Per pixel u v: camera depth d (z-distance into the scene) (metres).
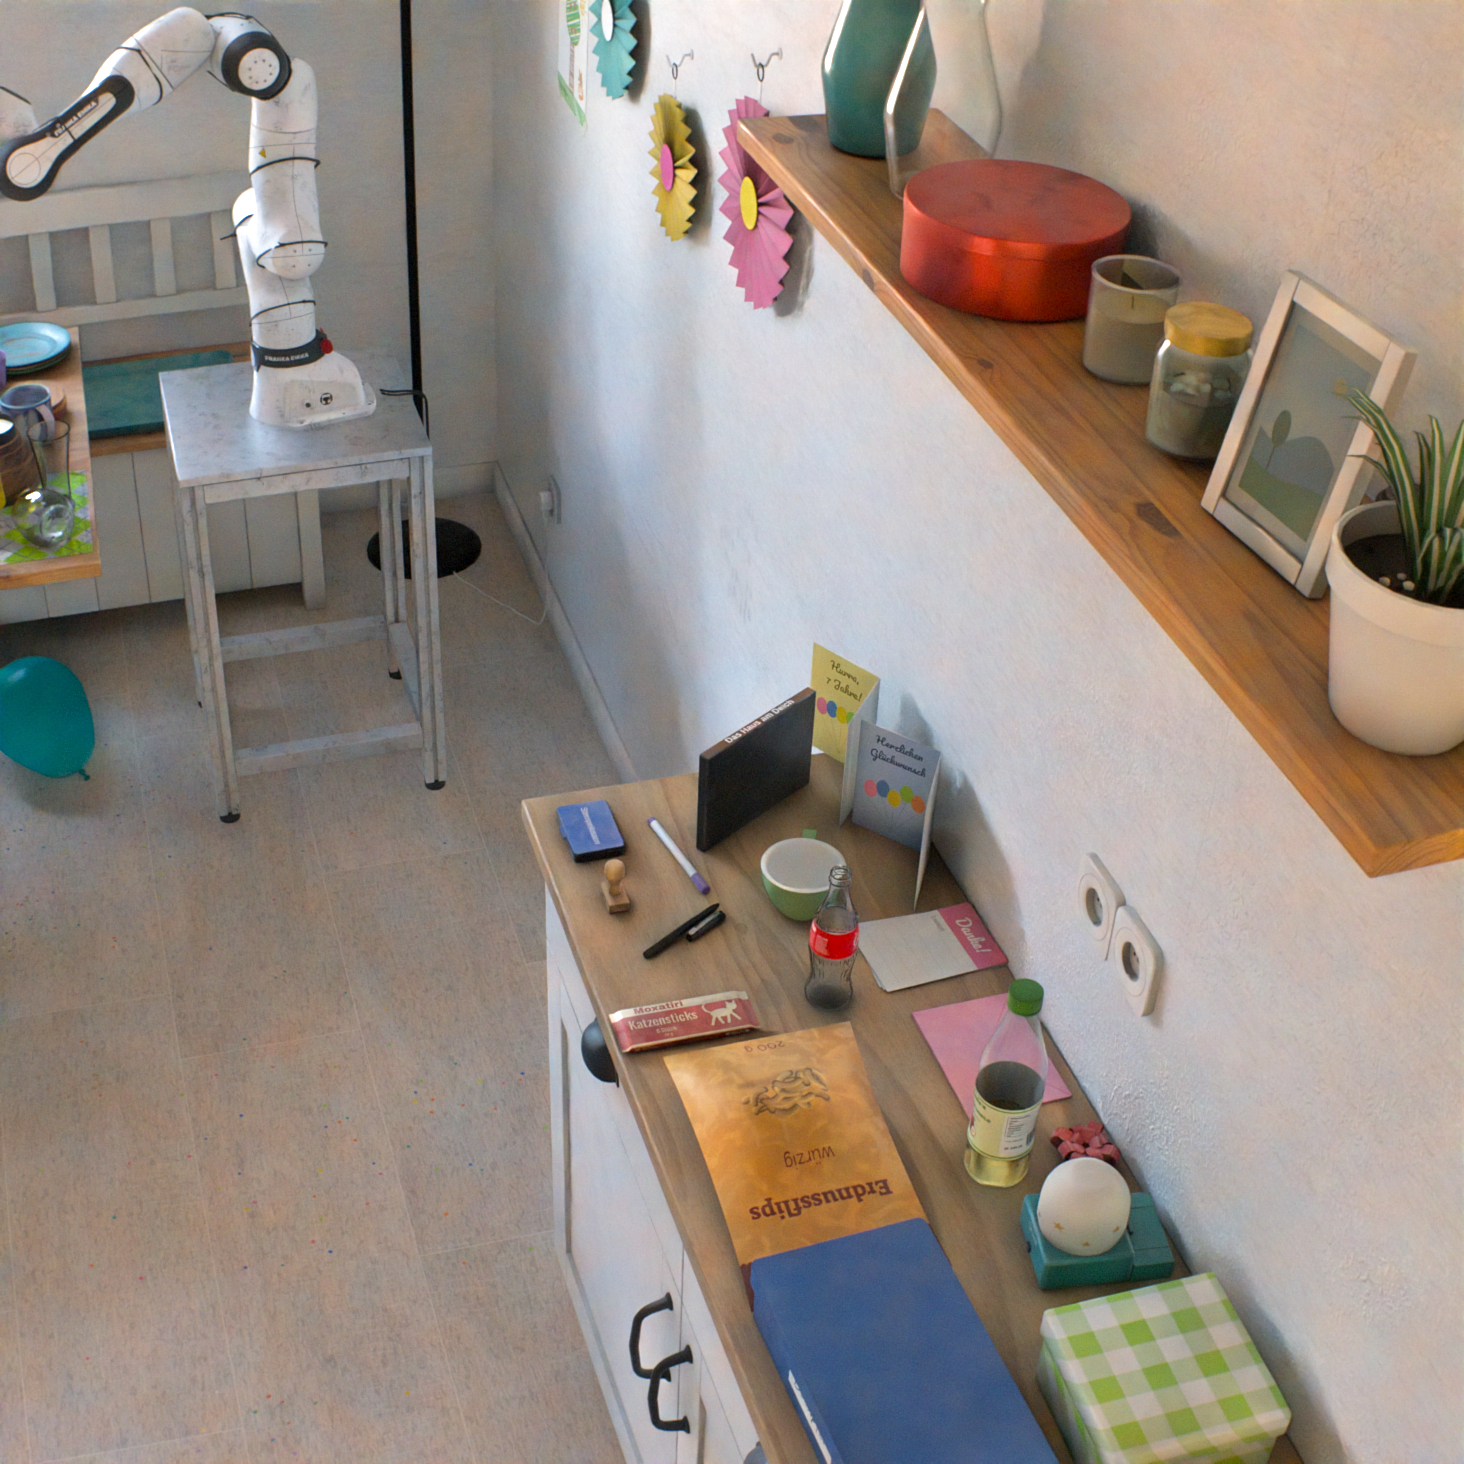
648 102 3.180
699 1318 2.090
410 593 4.529
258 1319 2.946
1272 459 1.391
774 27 2.569
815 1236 1.953
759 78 2.579
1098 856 2.034
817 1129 2.011
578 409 3.962
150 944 3.584
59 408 3.530
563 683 4.277
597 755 4.085
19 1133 3.207
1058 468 1.492
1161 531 1.426
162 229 4.240
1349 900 1.596
